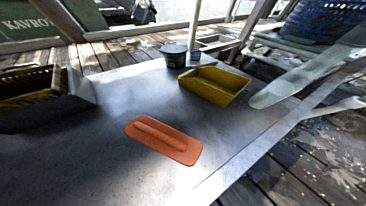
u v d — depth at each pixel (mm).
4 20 872
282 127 246
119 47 1047
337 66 463
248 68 795
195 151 167
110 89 327
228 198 304
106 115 261
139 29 1272
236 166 192
